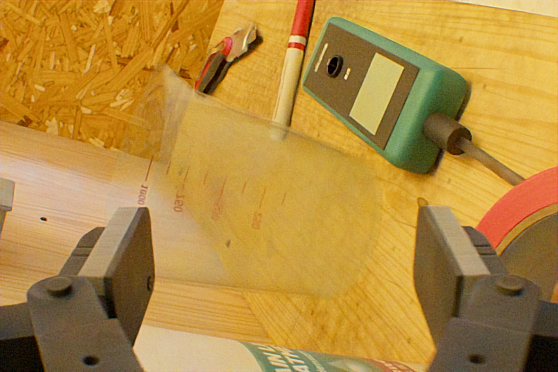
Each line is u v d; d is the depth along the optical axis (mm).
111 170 792
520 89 308
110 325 90
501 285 106
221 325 484
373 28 458
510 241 204
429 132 334
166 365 218
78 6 819
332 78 430
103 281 117
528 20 312
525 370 105
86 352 84
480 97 335
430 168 356
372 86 380
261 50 654
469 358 82
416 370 286
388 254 379
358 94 392
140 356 217
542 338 102
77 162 771
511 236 203
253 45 680
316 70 454
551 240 215
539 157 287
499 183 308
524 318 99
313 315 438
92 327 90
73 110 860
